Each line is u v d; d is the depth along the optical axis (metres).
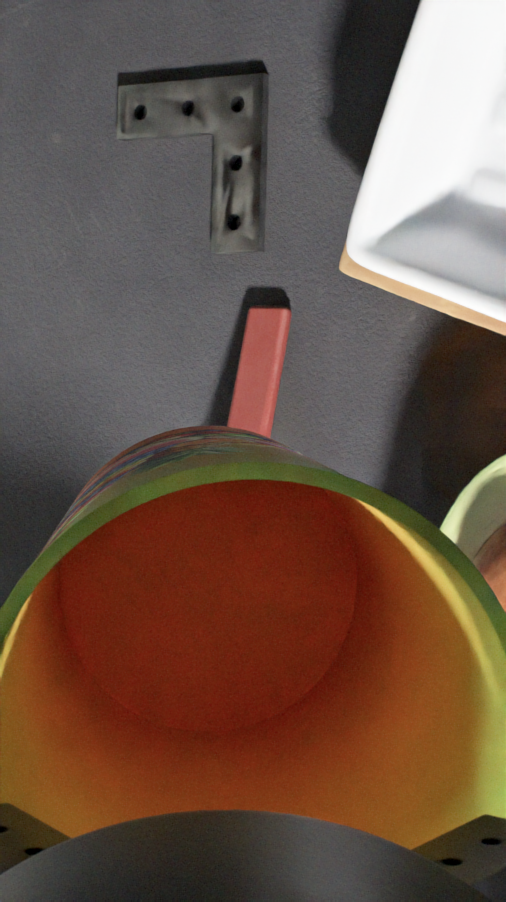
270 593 0.387
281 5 0.641
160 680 0.387
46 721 0.328
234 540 0.386
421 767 0.312
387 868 0.161
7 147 0.698
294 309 0.634
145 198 0.666
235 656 0.388
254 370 0.627
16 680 0.304
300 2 0.637
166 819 0.167
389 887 0.157
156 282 0.662
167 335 0.659
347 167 0.626
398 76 0.560
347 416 0.622
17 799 0.283
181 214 0.658
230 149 0.644
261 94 0.638
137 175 0.668
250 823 0.165
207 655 0.387
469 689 0.295
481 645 0.281
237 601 0.387
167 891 0.149
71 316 0.680
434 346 0.607
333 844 0.163
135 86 0.665
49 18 0.690
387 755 0.330
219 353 0.648
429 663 0.322
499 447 0.594
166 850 0.159
